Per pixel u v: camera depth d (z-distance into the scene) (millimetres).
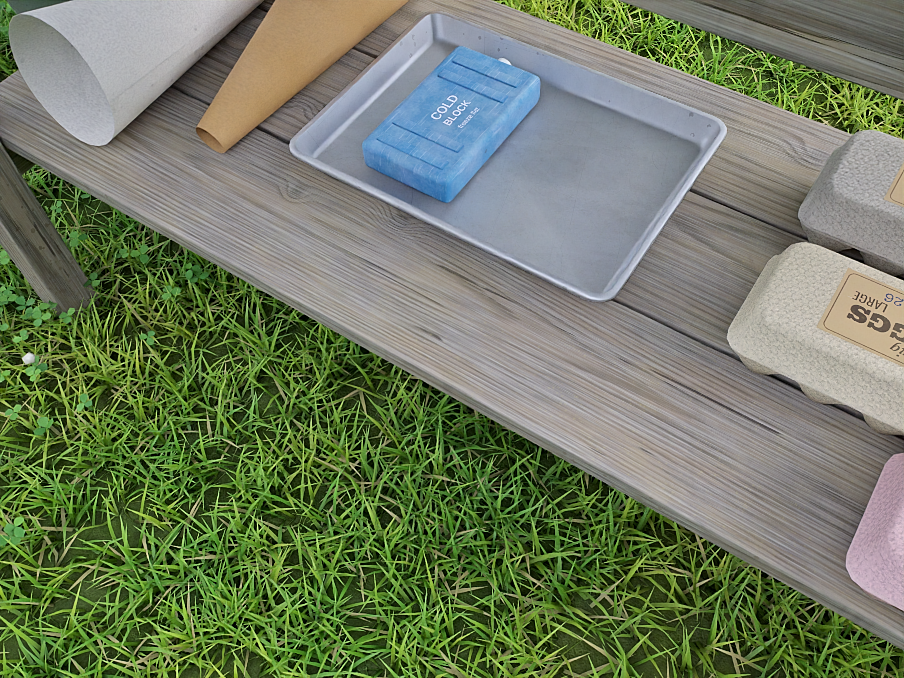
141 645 823
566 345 679
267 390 978
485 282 716
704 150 786
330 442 902
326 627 796
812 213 688
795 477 612
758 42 263
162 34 794
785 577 581
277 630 830
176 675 782
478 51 872
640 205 756
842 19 243
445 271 724
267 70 796
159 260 1055
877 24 238
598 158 789
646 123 811
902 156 685
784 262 631
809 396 639
